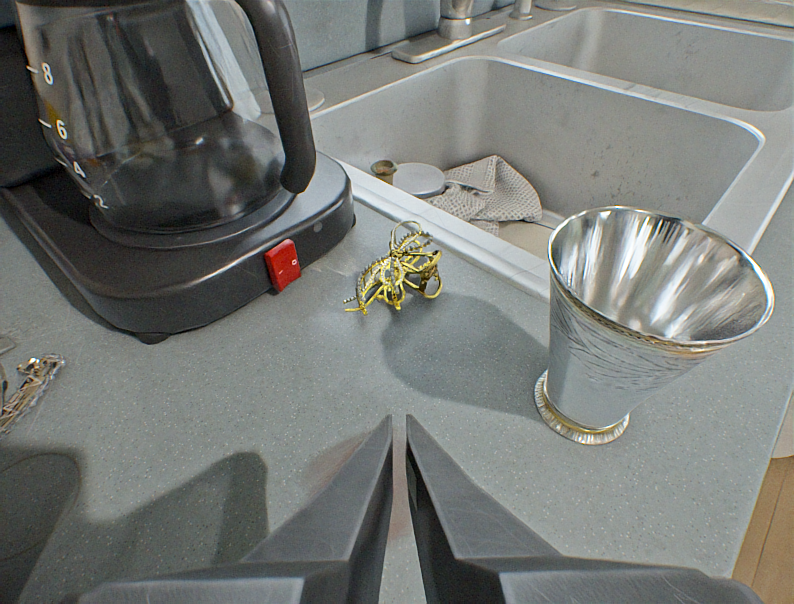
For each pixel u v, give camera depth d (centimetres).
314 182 32.4
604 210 19.7
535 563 5.5
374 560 8.8
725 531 19.5
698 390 24.7
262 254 27.4
